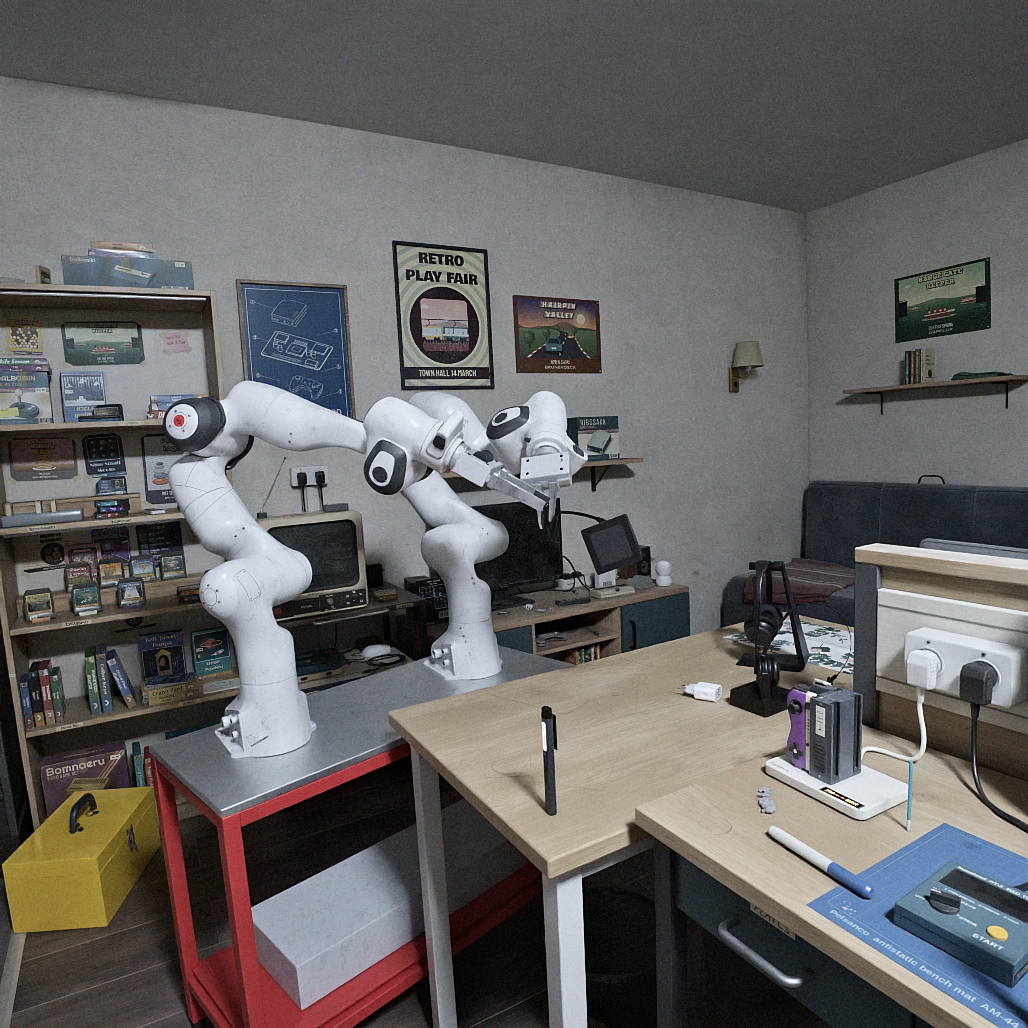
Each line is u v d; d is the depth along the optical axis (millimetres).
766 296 4012
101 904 1789
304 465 2753
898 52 2322
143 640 2400
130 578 2255
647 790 982
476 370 3102
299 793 1229
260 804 1177
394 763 2706
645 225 3526
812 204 3974
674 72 2426
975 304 3356
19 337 2217
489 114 2689
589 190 3339
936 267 3503
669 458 3720
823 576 3600
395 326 2900
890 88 2584
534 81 2449
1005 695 842
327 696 1634
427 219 2935
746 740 1122
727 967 1474
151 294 2172
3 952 1700
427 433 1254
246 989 1166
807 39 2232
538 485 1359
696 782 996
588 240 3357
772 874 715
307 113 2590
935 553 971
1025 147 3081
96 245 2126
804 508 4320
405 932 1496
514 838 904
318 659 2506
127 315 2373
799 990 696
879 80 2520
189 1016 1459
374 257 2833
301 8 1948
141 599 2275
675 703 1294
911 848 741
